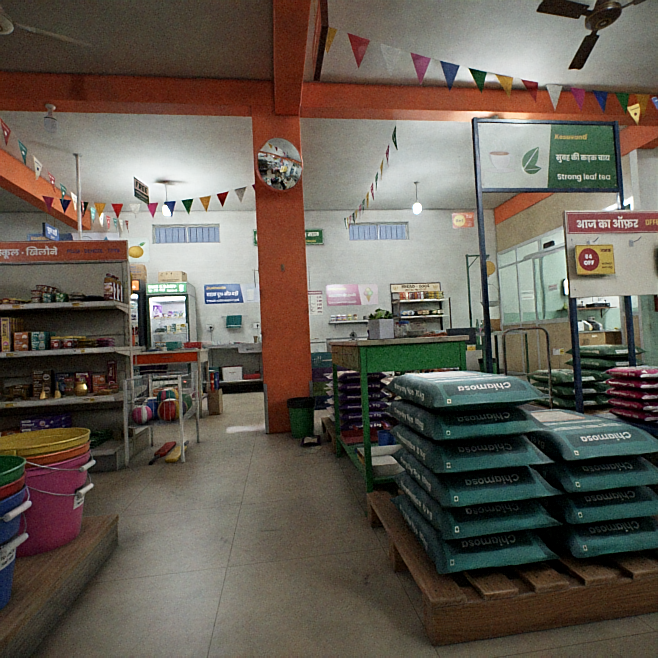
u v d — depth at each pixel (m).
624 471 1.283
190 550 1.684
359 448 2.319
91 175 5.817
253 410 5.170
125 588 1.438
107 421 3.192
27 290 3.152
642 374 1.706
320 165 5.865
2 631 1.049
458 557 1.196
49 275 3.177
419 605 1.269
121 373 3.219
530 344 7.349
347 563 1.527
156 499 2.275
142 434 3.425
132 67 3.639
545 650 1.066
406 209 8.078
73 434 1.724
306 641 1.140
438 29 3.368
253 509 2.070
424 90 4.121
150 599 1.368
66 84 3.670
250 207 7.513
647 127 4.885
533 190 2.656
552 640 1.099
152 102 3.764
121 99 3.728
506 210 7.882
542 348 6.951
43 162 5.352
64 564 1.368
